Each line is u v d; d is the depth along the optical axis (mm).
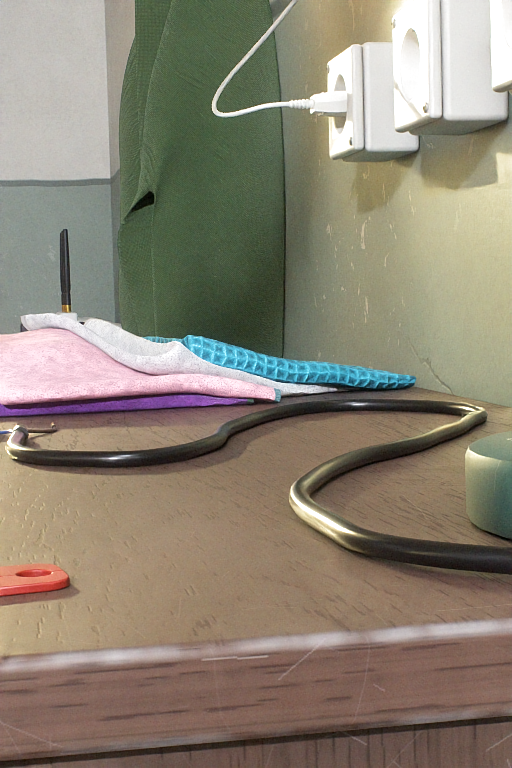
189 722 253
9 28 3265
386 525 373
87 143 3317
